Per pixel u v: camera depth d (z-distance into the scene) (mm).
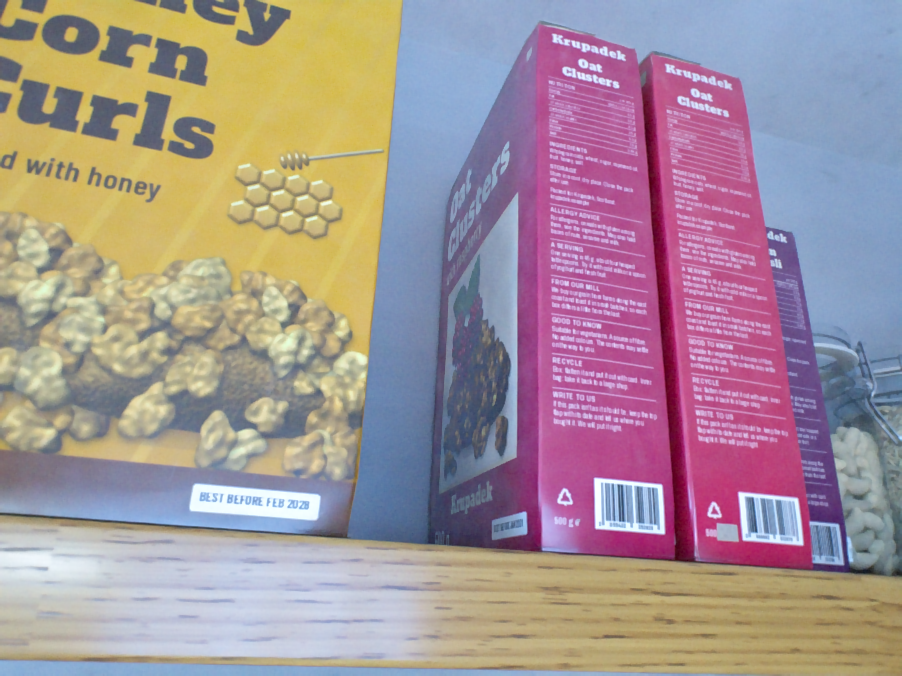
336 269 267
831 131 663
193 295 244
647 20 547
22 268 229
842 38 555
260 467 231
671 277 316
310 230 270
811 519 338
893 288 646
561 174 319
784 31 551
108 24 272
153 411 226
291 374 246
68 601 193
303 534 231
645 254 316
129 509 214
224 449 230
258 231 262
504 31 565
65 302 229
